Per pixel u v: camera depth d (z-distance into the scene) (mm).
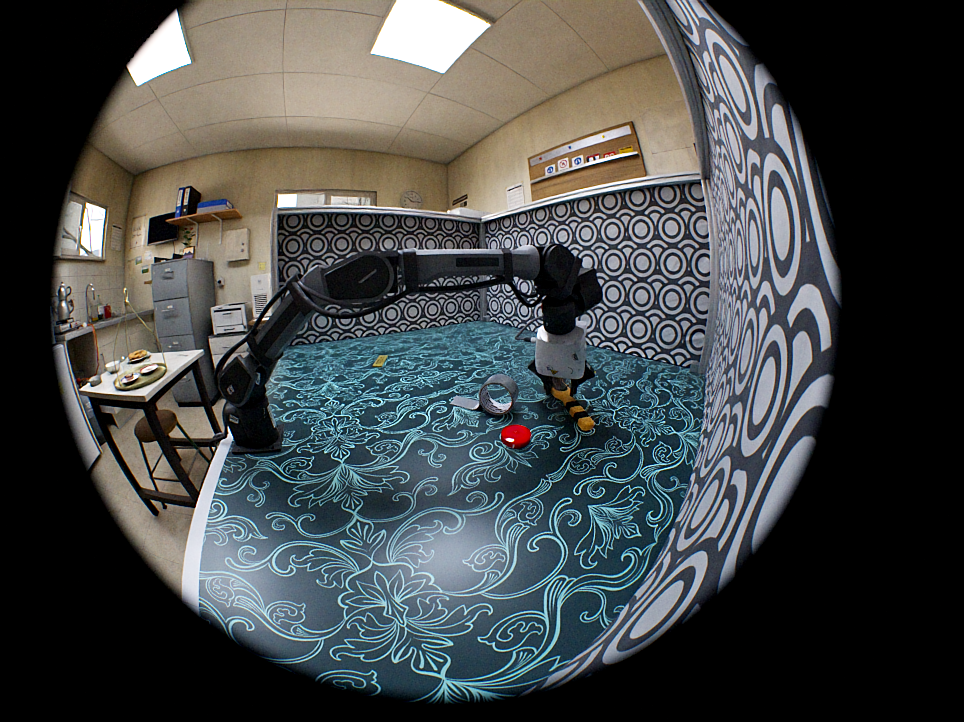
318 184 2131
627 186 549
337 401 463
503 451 313
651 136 775
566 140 1401
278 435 303
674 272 478
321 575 98
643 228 551
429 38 837
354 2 462
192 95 515
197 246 1476
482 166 2311
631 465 217
